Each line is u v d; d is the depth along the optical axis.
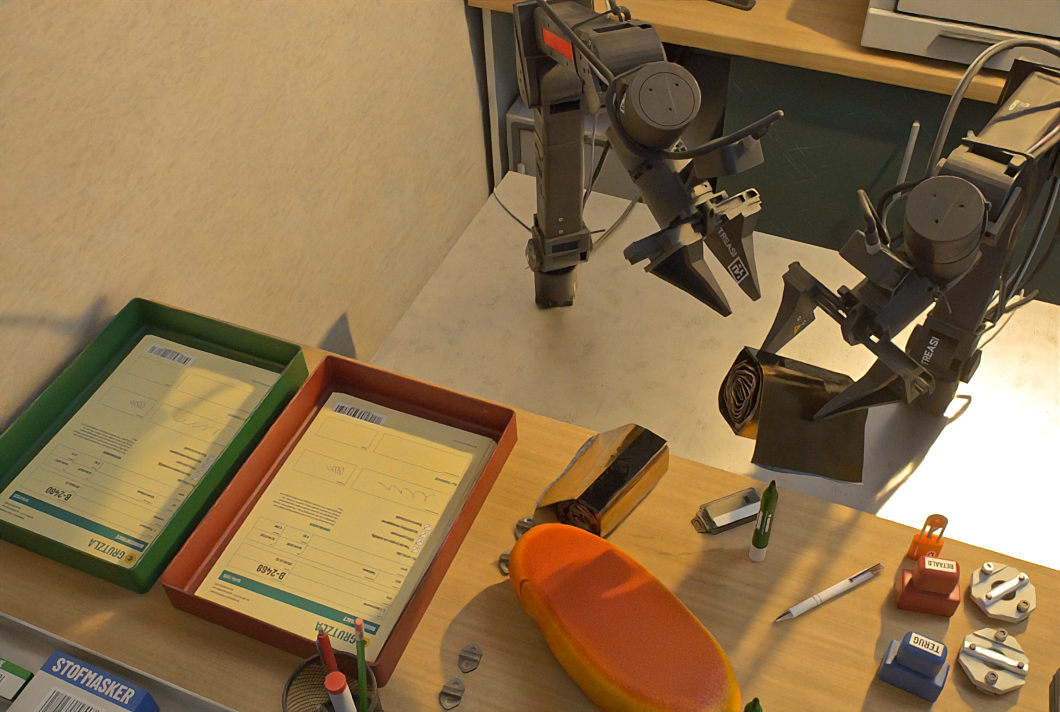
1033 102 1.038
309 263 1.797
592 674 0.948
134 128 1.311
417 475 1.188
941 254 0.883
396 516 1.151
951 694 1.002
